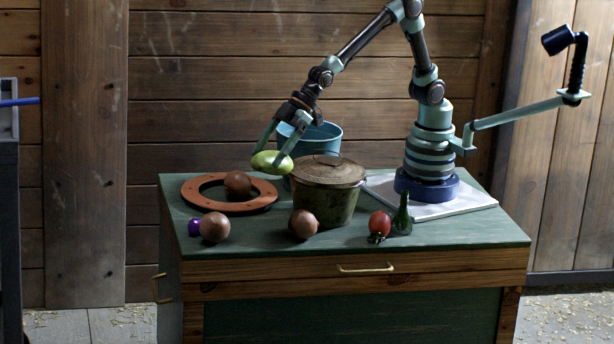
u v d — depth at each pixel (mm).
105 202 3460
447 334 3026
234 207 2970
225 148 3507
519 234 2994
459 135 3679
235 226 2909
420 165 3093
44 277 3531
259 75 3442
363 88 3538
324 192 2877
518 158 3666
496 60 3585
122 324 3510
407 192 2910
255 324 2876
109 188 3445
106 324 3502
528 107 2807
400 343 3001
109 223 3489
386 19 2845
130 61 3333
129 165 3455
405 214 2926
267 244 2827
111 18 3251
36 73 3282
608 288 3969
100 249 3515
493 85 3612
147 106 3397
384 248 2870
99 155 3398
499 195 3693
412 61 3542
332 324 2930
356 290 2898
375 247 2863
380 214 2883
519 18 3471
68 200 3429
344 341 2958
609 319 3772
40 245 3485
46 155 3360
